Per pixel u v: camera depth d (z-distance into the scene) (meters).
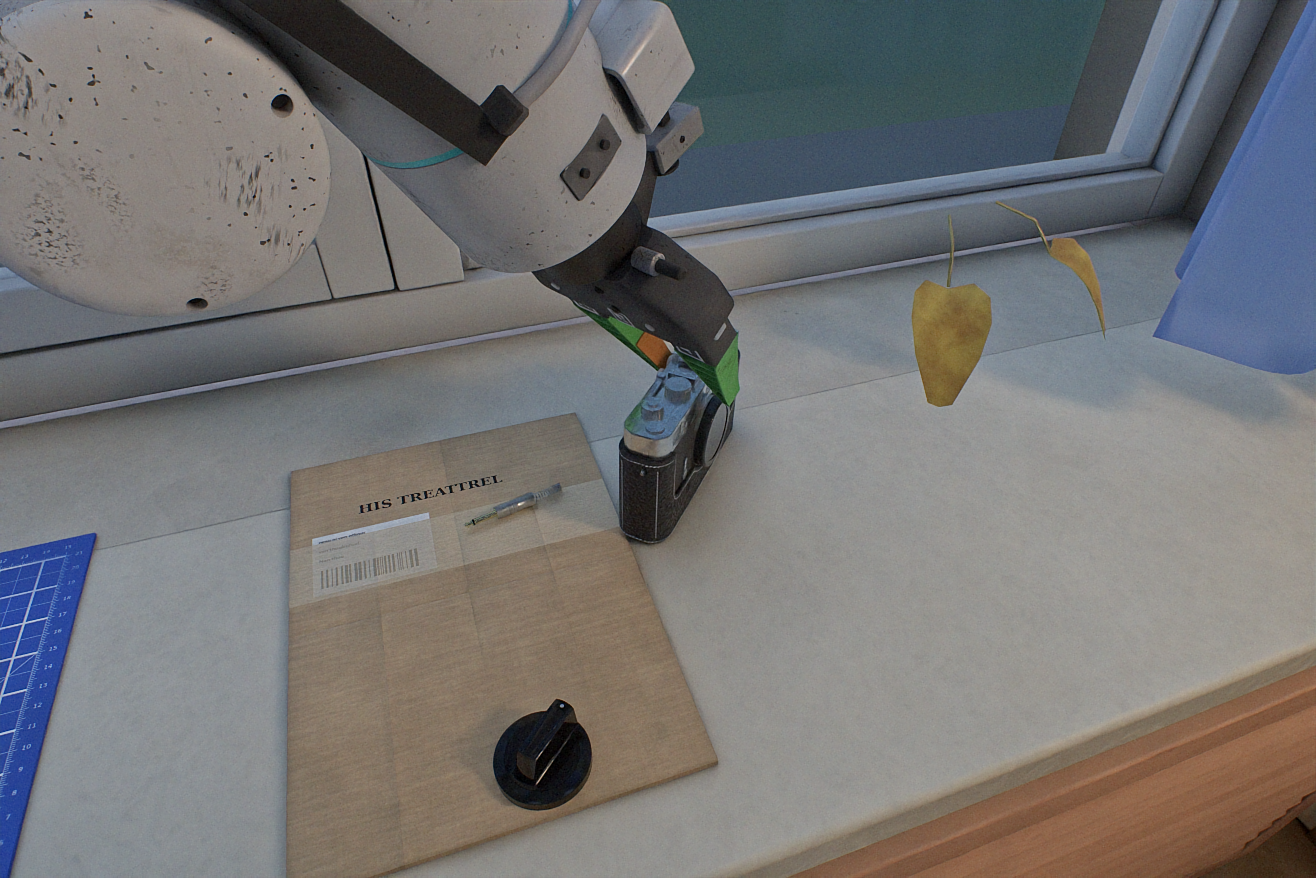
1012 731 0.415
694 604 0.477
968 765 0.401
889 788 0.391
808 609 0.474
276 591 0.481
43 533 0.515
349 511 0.526
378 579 0.483
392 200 0.595
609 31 0.301
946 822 0.457
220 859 0.363
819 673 0.441
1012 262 0.807
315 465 0.567
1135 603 0.479
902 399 0.631
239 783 0.390
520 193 0.288
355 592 0.475
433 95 0.242
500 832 0.369
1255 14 0.751
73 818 0.375
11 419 0.601
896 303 0.743
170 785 0.389
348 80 0.237
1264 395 0.639
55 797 0.383
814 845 0.374
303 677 0.431
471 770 0.392
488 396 0.630
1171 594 0.484
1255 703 0.515
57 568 0.489
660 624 0.460
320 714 0.414
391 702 0.420
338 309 0.634
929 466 0.571
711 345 0.409
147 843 0.367
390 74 0.231
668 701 0.422
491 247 0.316
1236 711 0.511
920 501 0.544
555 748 0.388
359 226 0.601
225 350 0.624
